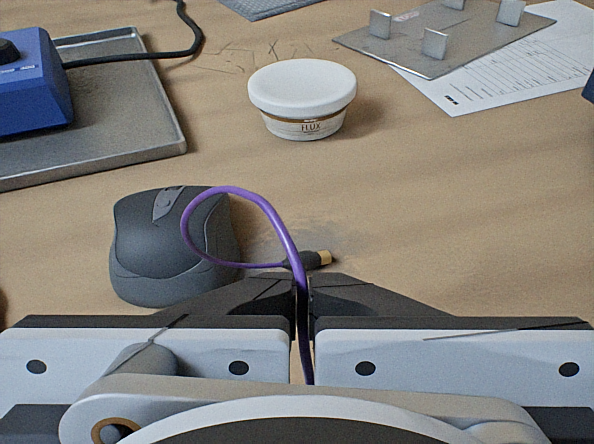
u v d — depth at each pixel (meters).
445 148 0.367
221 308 0.113
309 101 0.345
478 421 0.057
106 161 0.359
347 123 0.395
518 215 0.316
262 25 0.530
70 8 0.586
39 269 0.302
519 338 0.075
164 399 0.057
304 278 0.142
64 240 0.319
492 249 0.297
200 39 0.500
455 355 0.075
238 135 0.391
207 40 0.510
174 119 0.385
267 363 0.075
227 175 0.357
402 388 0.076
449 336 0.075
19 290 0.292
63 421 0.058
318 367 0.075
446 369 0.075
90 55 0.490
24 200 0.348
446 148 0.367
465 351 0.074
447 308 0.269
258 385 0.061
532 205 0.321
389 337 0.075
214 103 0.425
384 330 0.077
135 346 0.073
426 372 0.075
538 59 0.451
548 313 0.264
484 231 0.307
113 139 0.388
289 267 0.280
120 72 0.463
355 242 0.306
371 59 0.467
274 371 0.076
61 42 0.502
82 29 0.543
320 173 0.354
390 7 0.547
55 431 0.071
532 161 0.352
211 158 0.372
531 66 0.443
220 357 0.075
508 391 0.076
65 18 0.566
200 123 0.405
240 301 0.119
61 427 0.058
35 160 0.374
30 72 0.367
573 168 0.345
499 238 0.303
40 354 0.075
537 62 0.447
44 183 0.360
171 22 0.545
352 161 0.362
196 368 0.076
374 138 0.380
